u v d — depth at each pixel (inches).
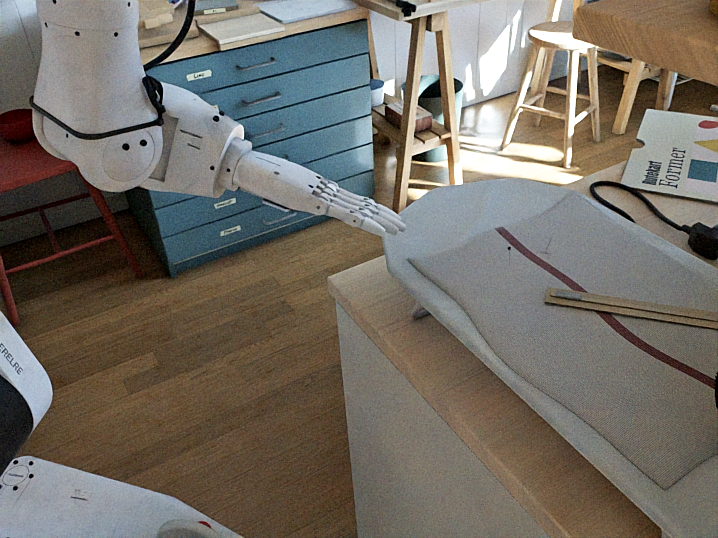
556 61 131.82
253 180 25.46
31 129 77.79
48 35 21.37
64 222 96.02
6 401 25.99
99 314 79.80
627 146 108.37
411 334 31.44
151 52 70.44
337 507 56.88
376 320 32.38
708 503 19.59
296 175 26.17
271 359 72.02
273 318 77.59
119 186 23.98
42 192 92.62
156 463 61.59
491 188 35.12
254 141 80.47
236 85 75.85
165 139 25.45
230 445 62.84
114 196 97.96
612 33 14.87
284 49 76.59
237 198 83.22
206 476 60.13
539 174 102.31
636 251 29.81
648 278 28.23
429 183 101.74
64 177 93.15
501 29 120.55
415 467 33.47
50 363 73.28
